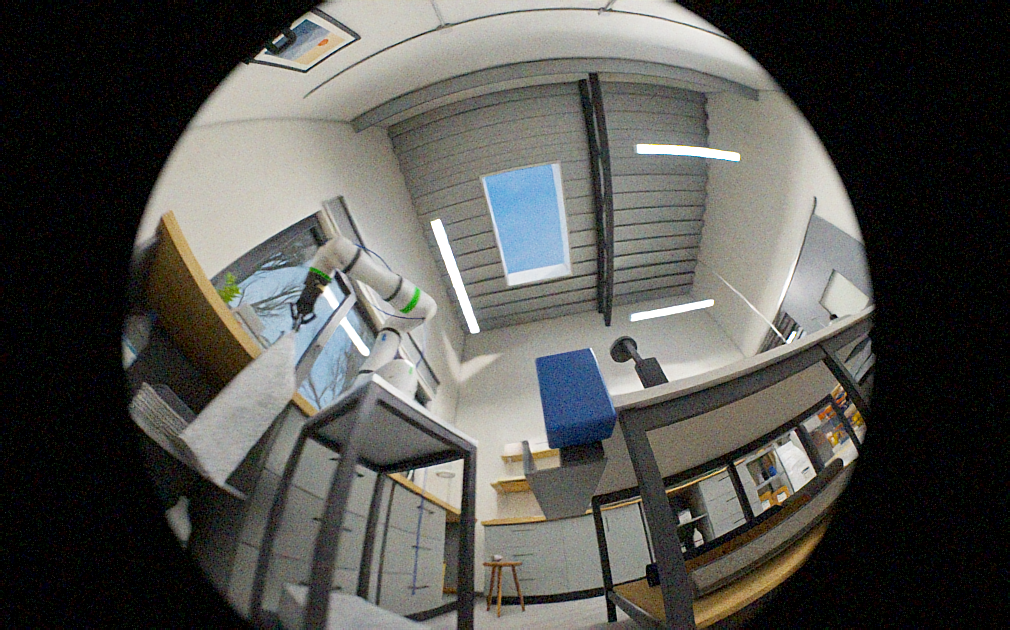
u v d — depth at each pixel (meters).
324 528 0.224
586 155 3.112
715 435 0.900
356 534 0.760
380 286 0.842
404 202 3.245
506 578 1.653
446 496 2.906
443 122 2.775
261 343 0.717
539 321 5.231
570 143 2.953
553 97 2.527
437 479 2.806
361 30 0.522
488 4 0.577
